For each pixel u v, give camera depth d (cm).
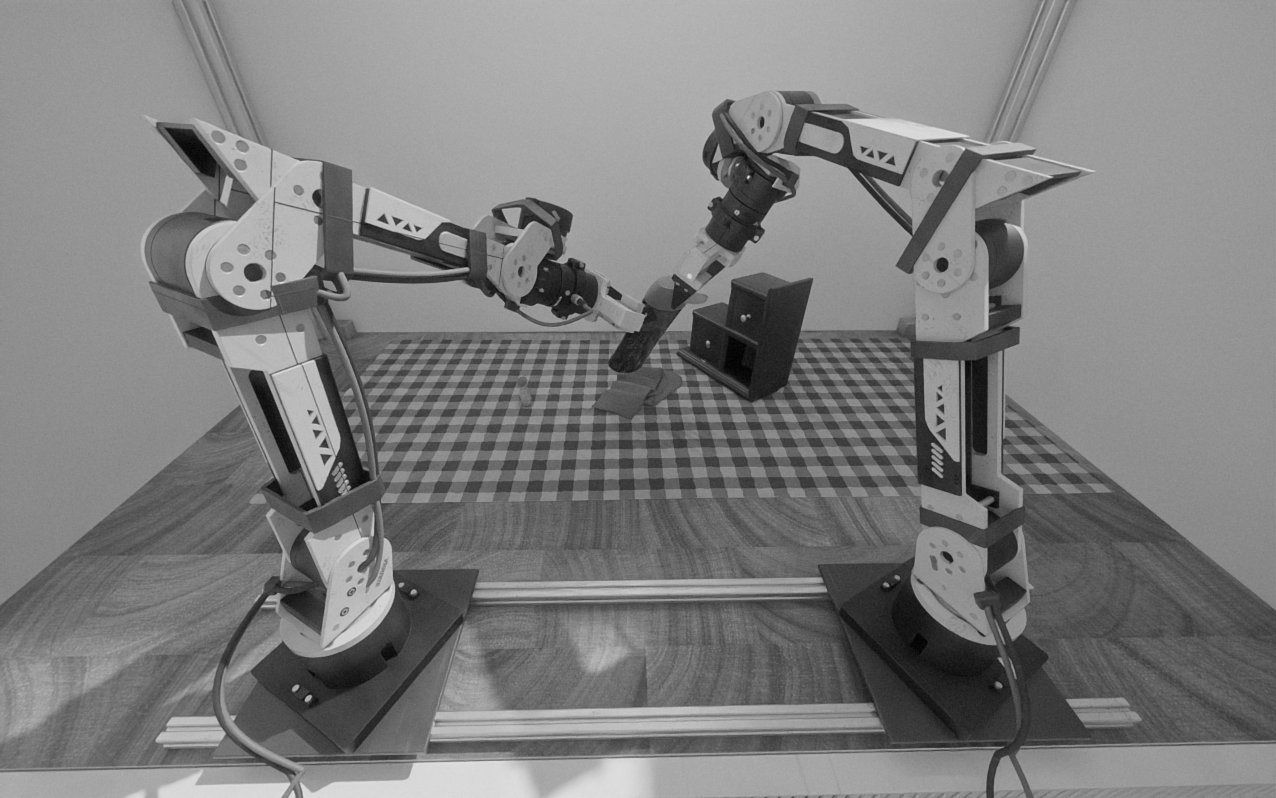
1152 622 53.5
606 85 86.7
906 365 102.2
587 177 95.6
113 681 47.6
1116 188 72.0
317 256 30.4
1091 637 52.0
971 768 42.1
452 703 46.1
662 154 93.5
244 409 34.7
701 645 51.0
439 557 60.3
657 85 86.9
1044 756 42.9
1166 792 42.7
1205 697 46.9
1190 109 62.6
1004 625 37.6
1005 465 75.4
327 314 31.7
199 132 24.7
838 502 68.6
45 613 53.6
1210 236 60.6
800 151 47.4
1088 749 43.4
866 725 43.0
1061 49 80.8
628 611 54.2
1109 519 66.2
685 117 89.9
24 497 56.7
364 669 43.0
